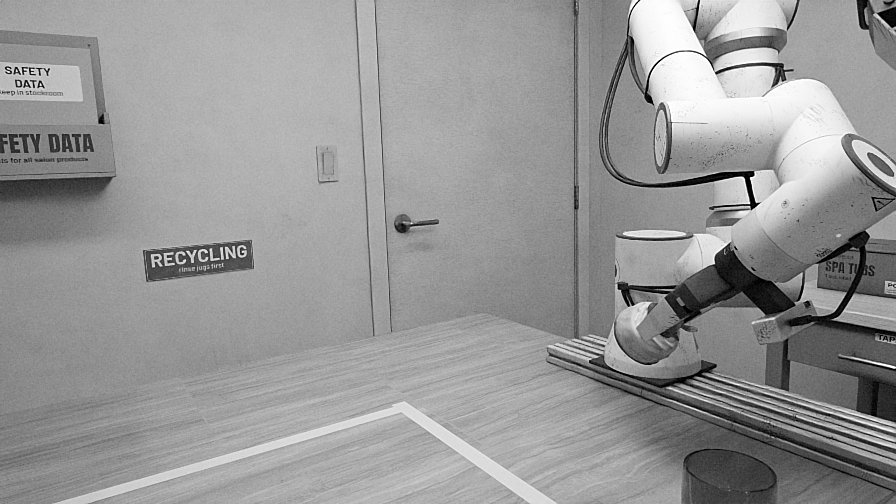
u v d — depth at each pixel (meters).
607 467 0.699
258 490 0.676
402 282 2.084
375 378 1.021
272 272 1.823
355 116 1.918
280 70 1.771
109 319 1.592
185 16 1.615
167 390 1.000
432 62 2.056
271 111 1.769
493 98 2.216
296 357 1.151
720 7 0.865
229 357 1.778
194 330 1.715
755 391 0.839
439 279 2.169
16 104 1.355
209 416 0.887
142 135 1.589
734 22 0.862
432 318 2.170
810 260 0.569
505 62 2.229
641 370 0.886
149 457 0.765
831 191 0.524
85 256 1.546
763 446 0.736
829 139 0.555
